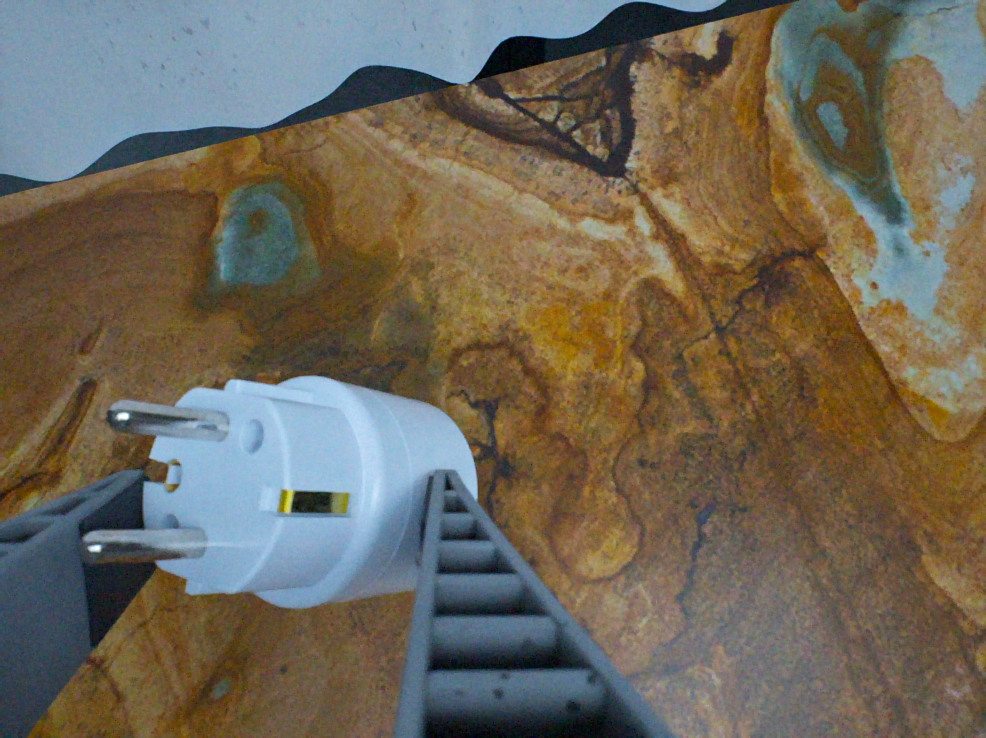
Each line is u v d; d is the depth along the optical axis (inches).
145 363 19.83
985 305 20.09
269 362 19.80
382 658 17.40
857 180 21.39
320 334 20.05
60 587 4.23
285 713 17.04
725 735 16.79
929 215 21.00
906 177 21.40
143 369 19.78
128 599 4.99
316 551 4.77
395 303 20.31
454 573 4.04
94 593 4.53
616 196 21.31
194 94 20.85
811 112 22.16
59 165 21.16
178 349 19.95
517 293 20.37
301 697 17.15
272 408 4.66
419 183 21.53
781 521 18.31
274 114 21.96
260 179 21.63
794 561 18.00
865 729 16.80
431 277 20.56
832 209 21.10
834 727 16.82
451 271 20.61
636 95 22.43
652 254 20.71
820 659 17.28
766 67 22.71
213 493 4.80
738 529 18.26
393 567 5.34
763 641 17.42
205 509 4.81
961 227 20.86
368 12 20.88
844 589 17.78
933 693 17.02
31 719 3.96
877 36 23.03
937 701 16.97
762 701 17.01
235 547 4.60
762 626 17.53
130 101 20.86
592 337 19.93
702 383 19.48
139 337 20.08
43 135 20.11
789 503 18.45
